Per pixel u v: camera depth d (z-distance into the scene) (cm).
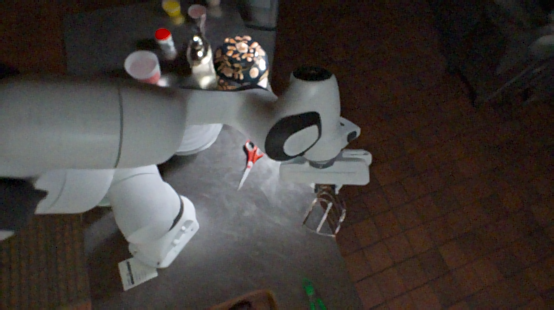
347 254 181.2
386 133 221.5
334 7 276.5
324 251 94.2
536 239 196.2
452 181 209.2
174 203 76.1
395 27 272.3
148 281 86.0
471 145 223.8
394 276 177.9
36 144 27.4
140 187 59.3
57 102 27.9
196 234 92.8
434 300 174.0
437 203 200.9
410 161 213.1
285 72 237.8
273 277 89.5
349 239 184.9
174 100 36.1
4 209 29.1
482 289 179.6
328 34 260.6
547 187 214.0
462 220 197.2
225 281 87.8
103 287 84.2
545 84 224.0
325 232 96.8
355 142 215.6
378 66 249.7
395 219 193.3
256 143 49.9
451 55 241.5
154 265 87.0
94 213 92.7
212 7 136.7
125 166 34.1
